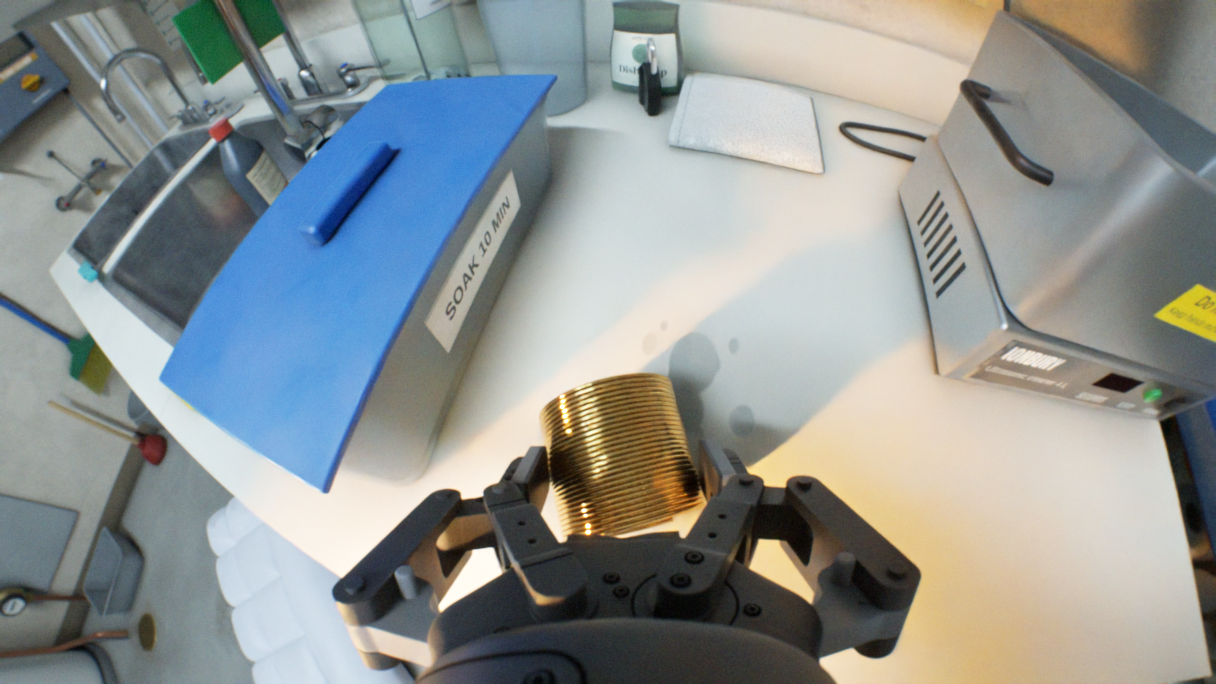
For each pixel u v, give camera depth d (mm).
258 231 204
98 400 840
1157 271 82
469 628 64
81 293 349
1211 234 57
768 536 112
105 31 460
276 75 568
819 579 78
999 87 154
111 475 869
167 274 469
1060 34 223
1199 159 112
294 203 214
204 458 210
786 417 215
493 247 246
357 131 254
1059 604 120
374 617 67
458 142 227
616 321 257
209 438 219
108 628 615
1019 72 134
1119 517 134
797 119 352
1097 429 173
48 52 435
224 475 204
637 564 85
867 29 341
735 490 115
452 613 67
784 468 200
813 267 271
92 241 519
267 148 584
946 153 222
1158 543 112
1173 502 122
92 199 743
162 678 575
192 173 480
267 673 581
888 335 237
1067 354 147
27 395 551
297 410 137
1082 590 119
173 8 429
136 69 584
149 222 417
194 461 1056
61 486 642
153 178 660
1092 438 170
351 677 615
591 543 95
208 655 668
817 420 212
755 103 365
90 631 584
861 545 78
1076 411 184
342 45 501
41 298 600
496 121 236
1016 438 186
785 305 255
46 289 616
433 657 57
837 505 97
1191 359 98
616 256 286
